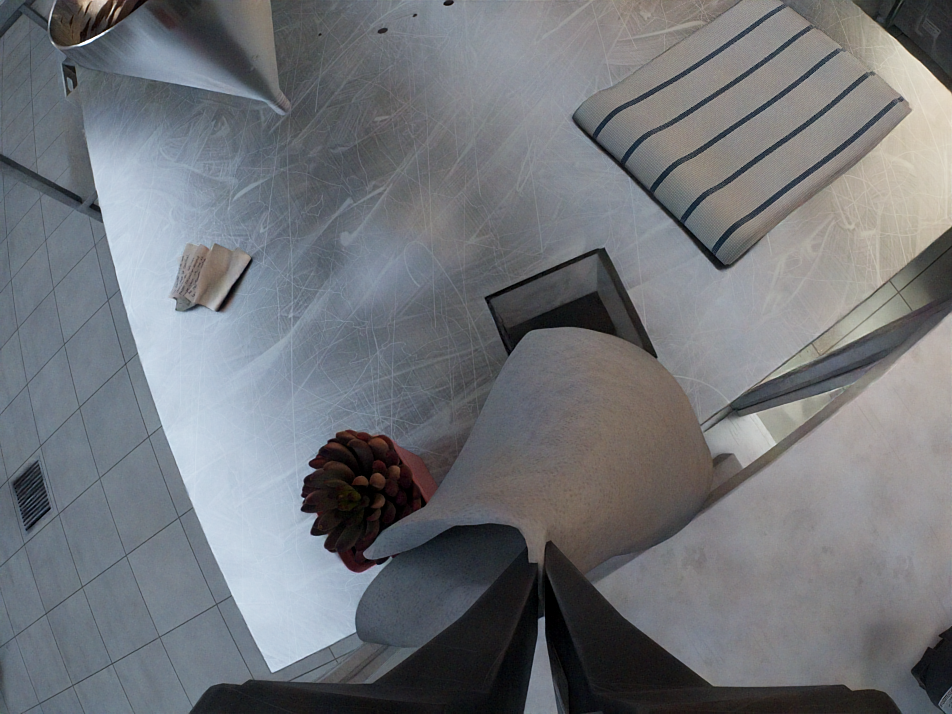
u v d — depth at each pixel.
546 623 0.102
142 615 1.429
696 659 0.297
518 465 0.145
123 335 1.652
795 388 0.699
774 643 0.286
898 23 1.154
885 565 0.277
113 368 1.637
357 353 0.410
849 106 0.344
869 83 0.341
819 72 0.355
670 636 0.304
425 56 0.455
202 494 0.422
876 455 0.292
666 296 0.361
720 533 0.310
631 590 0.317
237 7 0.241
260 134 0.485
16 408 1.760
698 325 0.352
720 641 0.296
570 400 0.194
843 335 1.113
